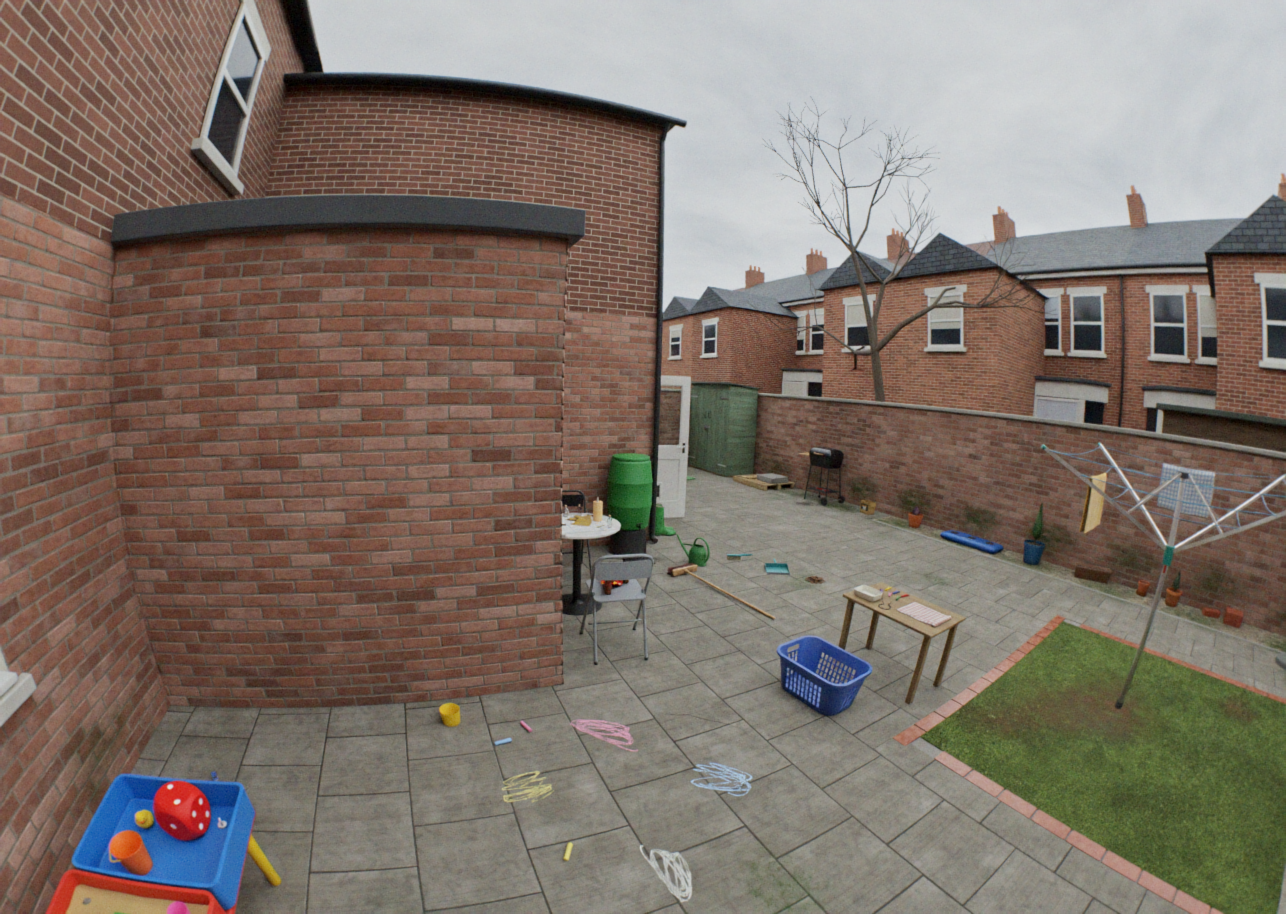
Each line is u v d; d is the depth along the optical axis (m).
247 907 0.969
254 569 2.096
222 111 2.298
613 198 5.111
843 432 8.136
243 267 1.869
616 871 1.491
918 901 1.145
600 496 5.593
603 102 4.632
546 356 2.555
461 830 1.641
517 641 2.724
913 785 1.795
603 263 5.194
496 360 2.461
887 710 2.447
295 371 2.068
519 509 2.621
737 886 1.390
